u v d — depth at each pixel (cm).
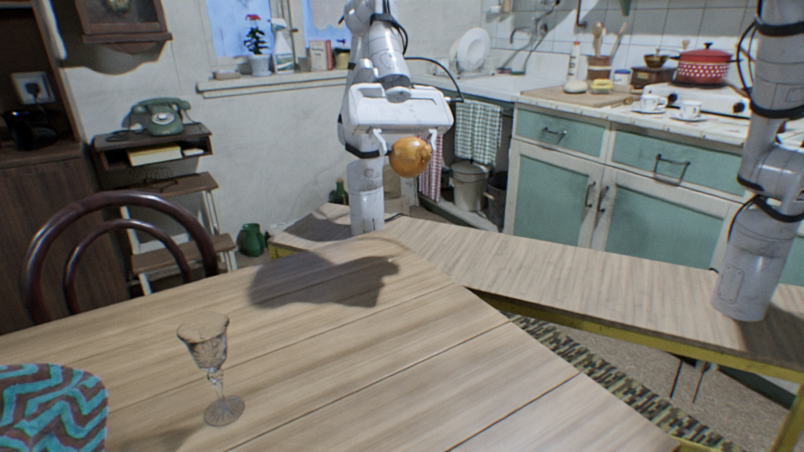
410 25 267.0
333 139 266.5
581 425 55.4
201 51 215.0
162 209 94.4
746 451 135.8
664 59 188.9
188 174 225.5
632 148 164.5
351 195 118.1
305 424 56.4
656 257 167.7
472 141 237.6
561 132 187.5
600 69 213.6
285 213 266.9
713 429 143.2
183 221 97.1
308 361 66.6
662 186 158.6
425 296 81.2
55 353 69.3
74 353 69.2
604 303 93.9
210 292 83.8
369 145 110.7
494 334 71.3
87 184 167.7
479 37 260.6
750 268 83.9
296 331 73.0
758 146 77.4
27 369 62.5
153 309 79.2
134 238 201.6
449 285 84.6
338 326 74.0
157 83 210.2
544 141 198.4
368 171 113.6
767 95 70.2
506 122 226.6
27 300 84.2
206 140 207.6
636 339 88.4
